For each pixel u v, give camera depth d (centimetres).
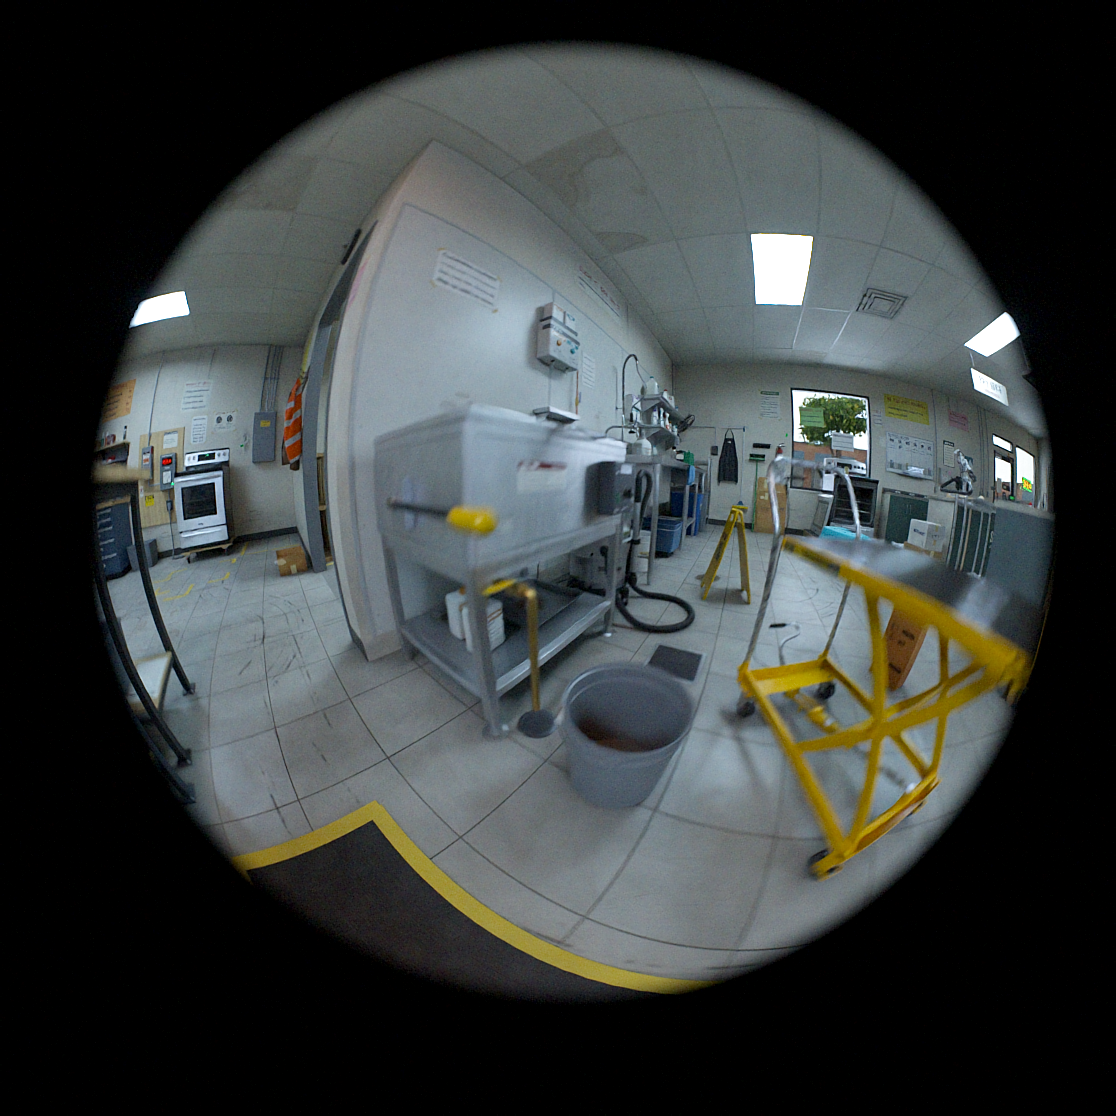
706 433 441.0
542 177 93.8
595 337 212.9
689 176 79.6
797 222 83.8
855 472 297.9
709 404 429.2
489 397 134.4
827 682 67.9
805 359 302.3
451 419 55.3
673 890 21.6
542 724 75.8
